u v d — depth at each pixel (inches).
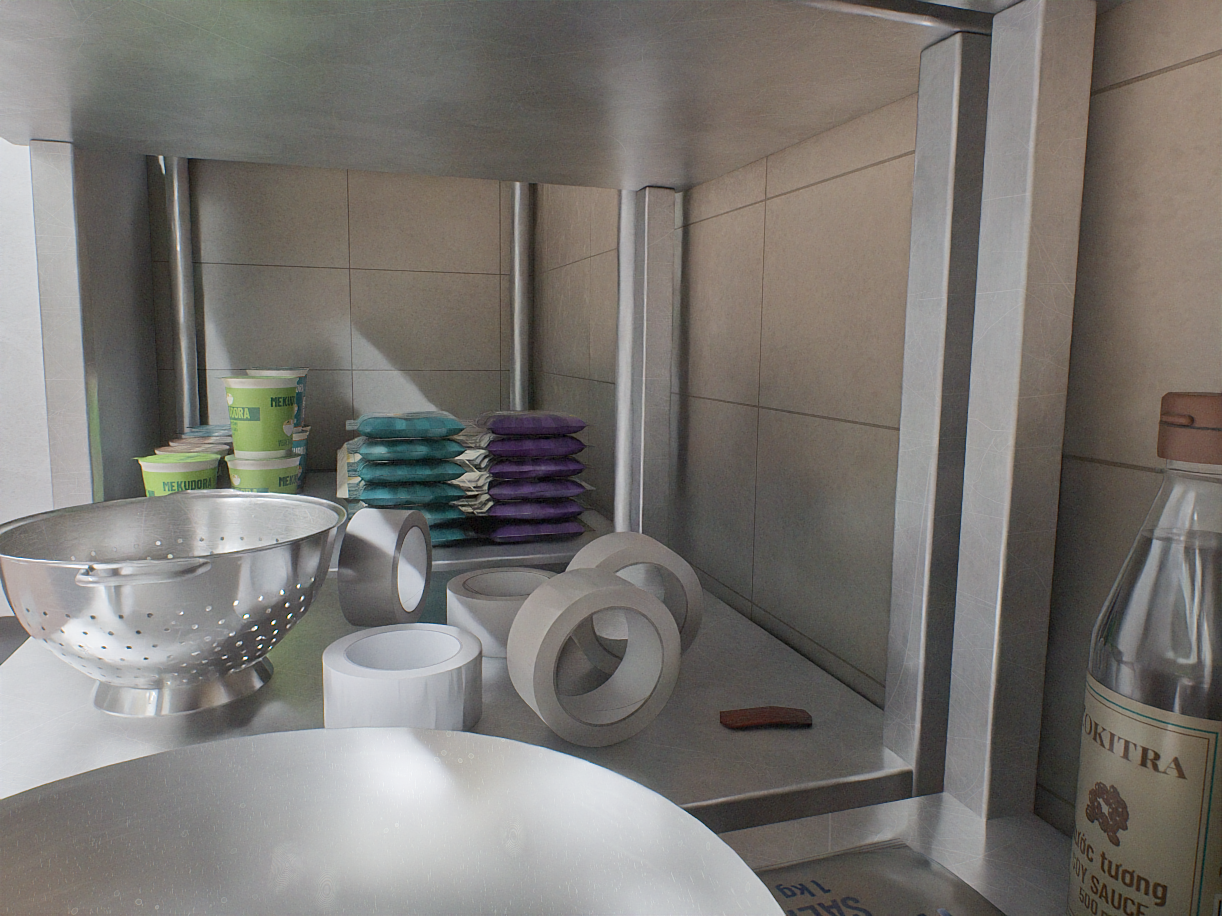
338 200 64.92
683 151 30.81
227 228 62.77
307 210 64.33
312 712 23.36
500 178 36.40
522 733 22.29
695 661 27.54
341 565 28.49
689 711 23.78
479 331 69.47
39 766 20.19
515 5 17.64
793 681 26.01
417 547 31.76
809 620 29.79
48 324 31.07
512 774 11.66
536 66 21.53
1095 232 18.17
